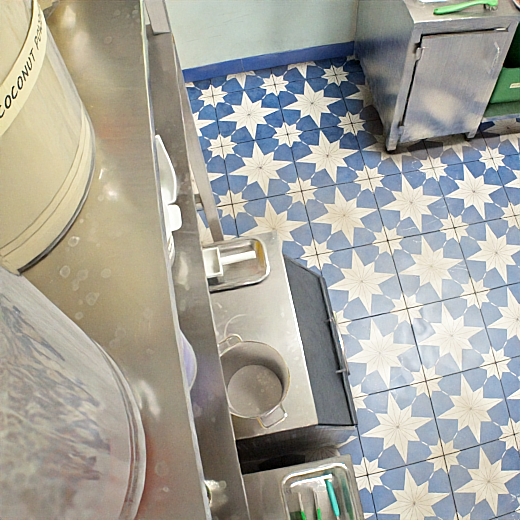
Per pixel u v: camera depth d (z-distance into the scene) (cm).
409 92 244.8
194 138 120.9
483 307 233.3
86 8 52.5
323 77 282.0
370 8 232.3
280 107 275.6
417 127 244.6
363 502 205.4
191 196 79.6
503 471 206.5
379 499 205.5
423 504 203.7
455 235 246.4
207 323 72.5
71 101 38.6
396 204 253.1
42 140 35.3
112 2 52.6
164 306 40.2
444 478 207.2
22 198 35.9
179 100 86.2
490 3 182.8
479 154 262.0
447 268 240.6
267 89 280.1
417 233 247.4
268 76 283.4
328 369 171.4
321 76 282.3
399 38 205.5
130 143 45.7
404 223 249.4
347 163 261.9
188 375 66.8
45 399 37.4
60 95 36.3
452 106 234.2
